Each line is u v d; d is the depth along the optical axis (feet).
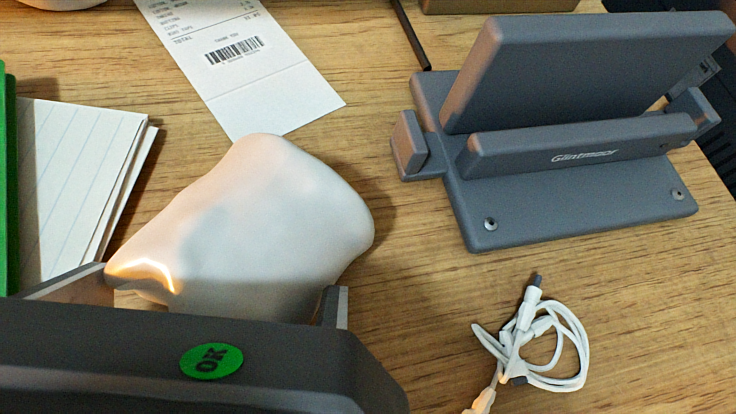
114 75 0.805
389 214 0.762
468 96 0.717
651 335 0.736
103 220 0.635
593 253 0.794
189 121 0.785
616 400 0.674
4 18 0.825
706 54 0.764
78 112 0.708
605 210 0.796
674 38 0.700
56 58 0.802
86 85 0.785
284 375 0.253
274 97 0.839
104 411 0.222
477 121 0.788
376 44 0.958
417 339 0.667
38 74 0.779
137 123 0.716
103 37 0.843
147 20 0.876
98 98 0.776
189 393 0.235
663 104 1.022
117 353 0.255
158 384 0.236
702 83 1.322
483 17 1.065
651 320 0.749
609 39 0.665
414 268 0.722
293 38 0.925
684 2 1.345
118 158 0.681
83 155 0.674
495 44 0.621
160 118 0.778
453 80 0.890
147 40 0.857
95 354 0.252
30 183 0.639
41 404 0.222
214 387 0.238
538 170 0.802
